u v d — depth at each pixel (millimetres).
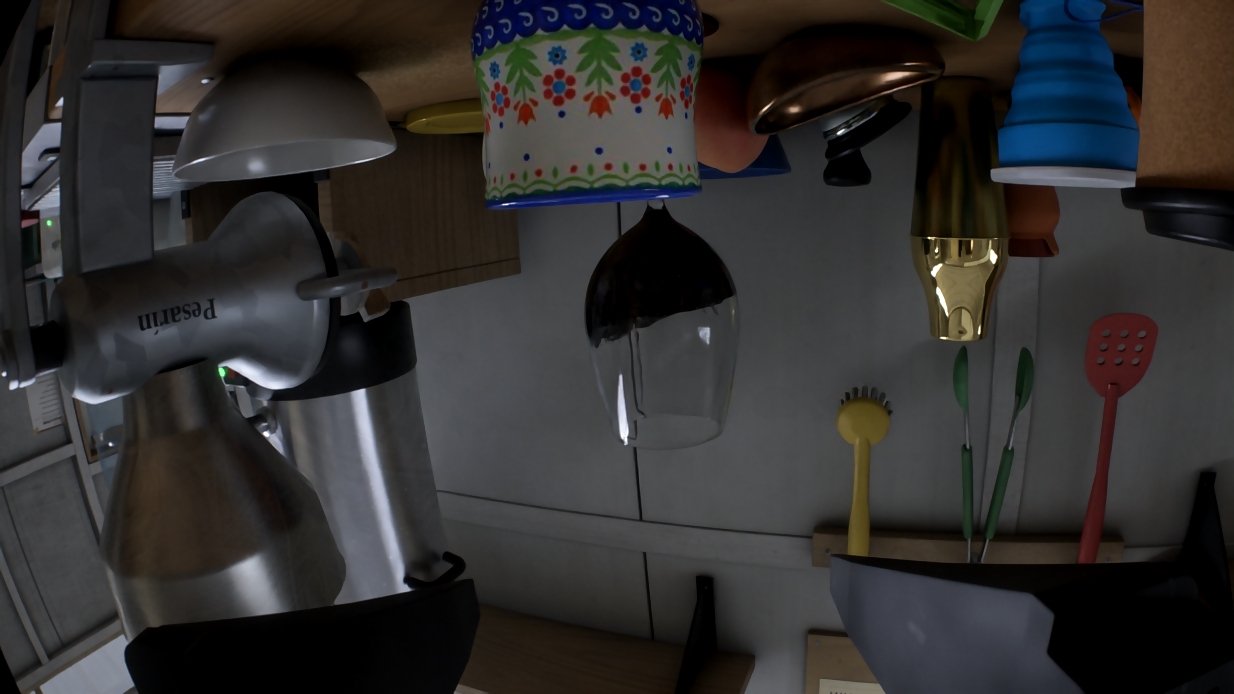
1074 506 709
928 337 720
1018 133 274
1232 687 61
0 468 1359
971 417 725
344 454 601
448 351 919
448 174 651
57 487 1673
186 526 212
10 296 143
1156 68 164
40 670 1318
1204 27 140
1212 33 138
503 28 205
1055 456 704
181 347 228
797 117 444
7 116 126
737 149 434
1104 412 627
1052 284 665
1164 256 616
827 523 807
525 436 911
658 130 225
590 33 202
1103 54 252
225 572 217
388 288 576
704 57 415
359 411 608
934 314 523
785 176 726
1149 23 165
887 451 764
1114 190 619
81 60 156
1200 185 152
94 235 184
